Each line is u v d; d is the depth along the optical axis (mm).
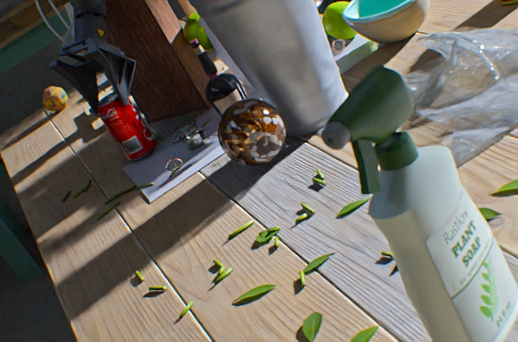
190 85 1651
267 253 1118
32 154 1983
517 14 1350
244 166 1373
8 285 3846
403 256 735
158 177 1500
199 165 1457
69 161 1813
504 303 782
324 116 1344
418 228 717
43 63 4139
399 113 713
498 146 1064
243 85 1684
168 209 1377
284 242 1122
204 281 1137
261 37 1266
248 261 1125
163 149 1600
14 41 3498
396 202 711
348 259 1018
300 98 1322
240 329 1006
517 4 1381
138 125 1580
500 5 1410
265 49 1277
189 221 1305
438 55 1366
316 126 1348
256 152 1276
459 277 741
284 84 1309
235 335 1001
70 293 1298
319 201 1165
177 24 1632
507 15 1365
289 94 1319
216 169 1416
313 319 951
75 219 1531
